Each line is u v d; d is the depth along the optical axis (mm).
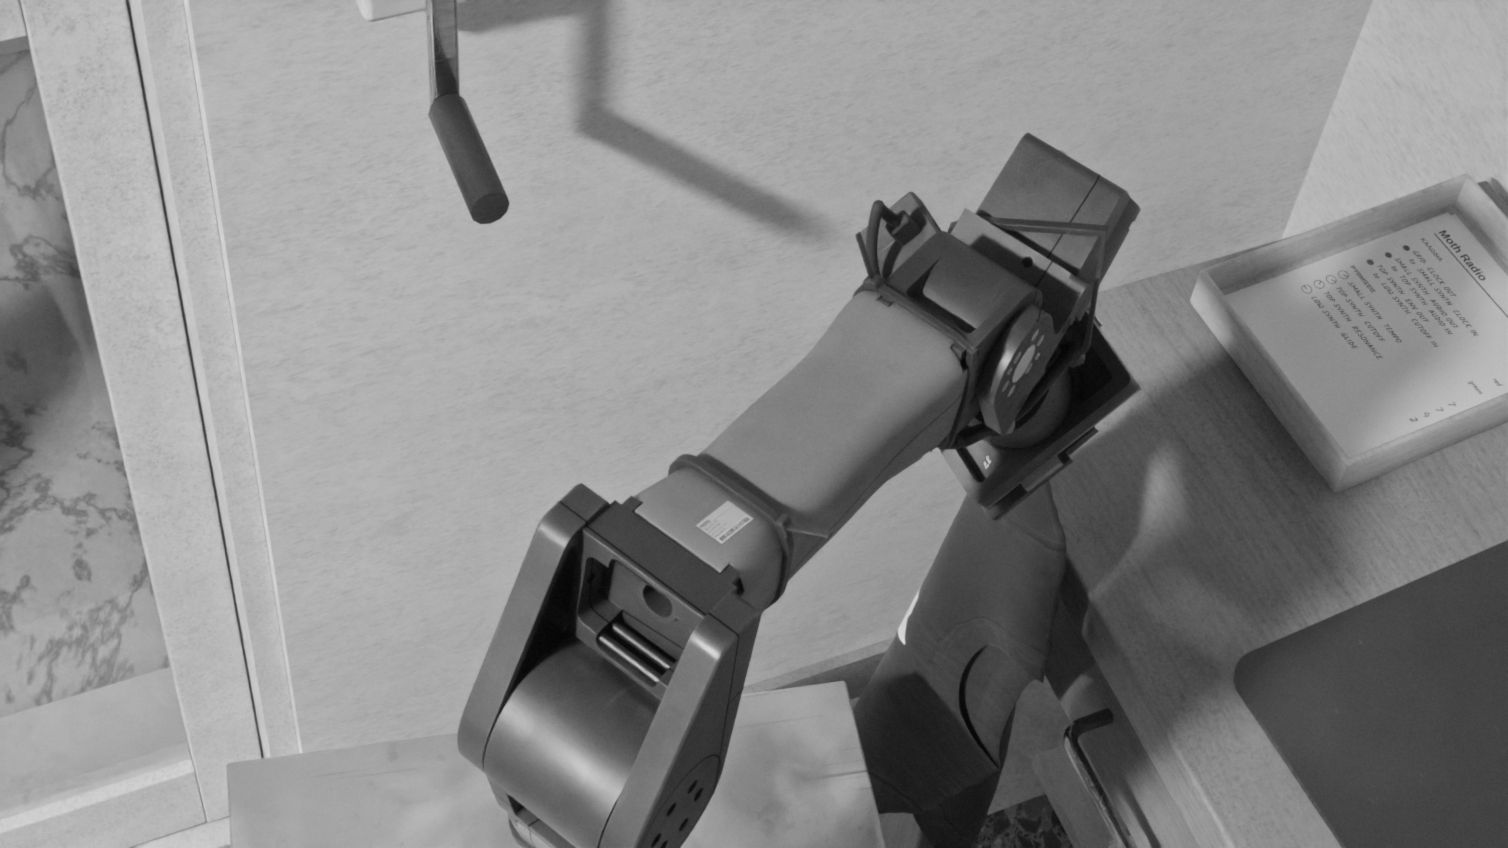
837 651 2065
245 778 1222
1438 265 1476
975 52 1501
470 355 1523
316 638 1702
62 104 1311
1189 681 1267
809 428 839
